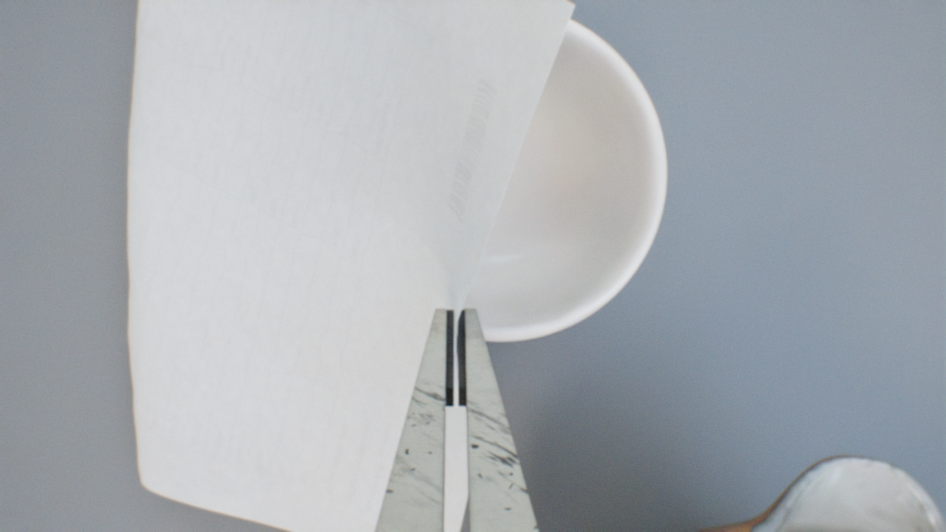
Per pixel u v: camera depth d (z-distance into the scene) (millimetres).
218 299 253
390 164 209
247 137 238
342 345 242
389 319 226
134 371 271
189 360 261
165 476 275
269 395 261
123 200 290
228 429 268
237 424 267
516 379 303
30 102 286
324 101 221
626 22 303
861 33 310
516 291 271
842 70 310
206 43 240
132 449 292
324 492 272
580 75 250
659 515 309
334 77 218
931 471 317
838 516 221
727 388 310
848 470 212
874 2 311
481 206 172
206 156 246
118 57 288
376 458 257
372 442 254
